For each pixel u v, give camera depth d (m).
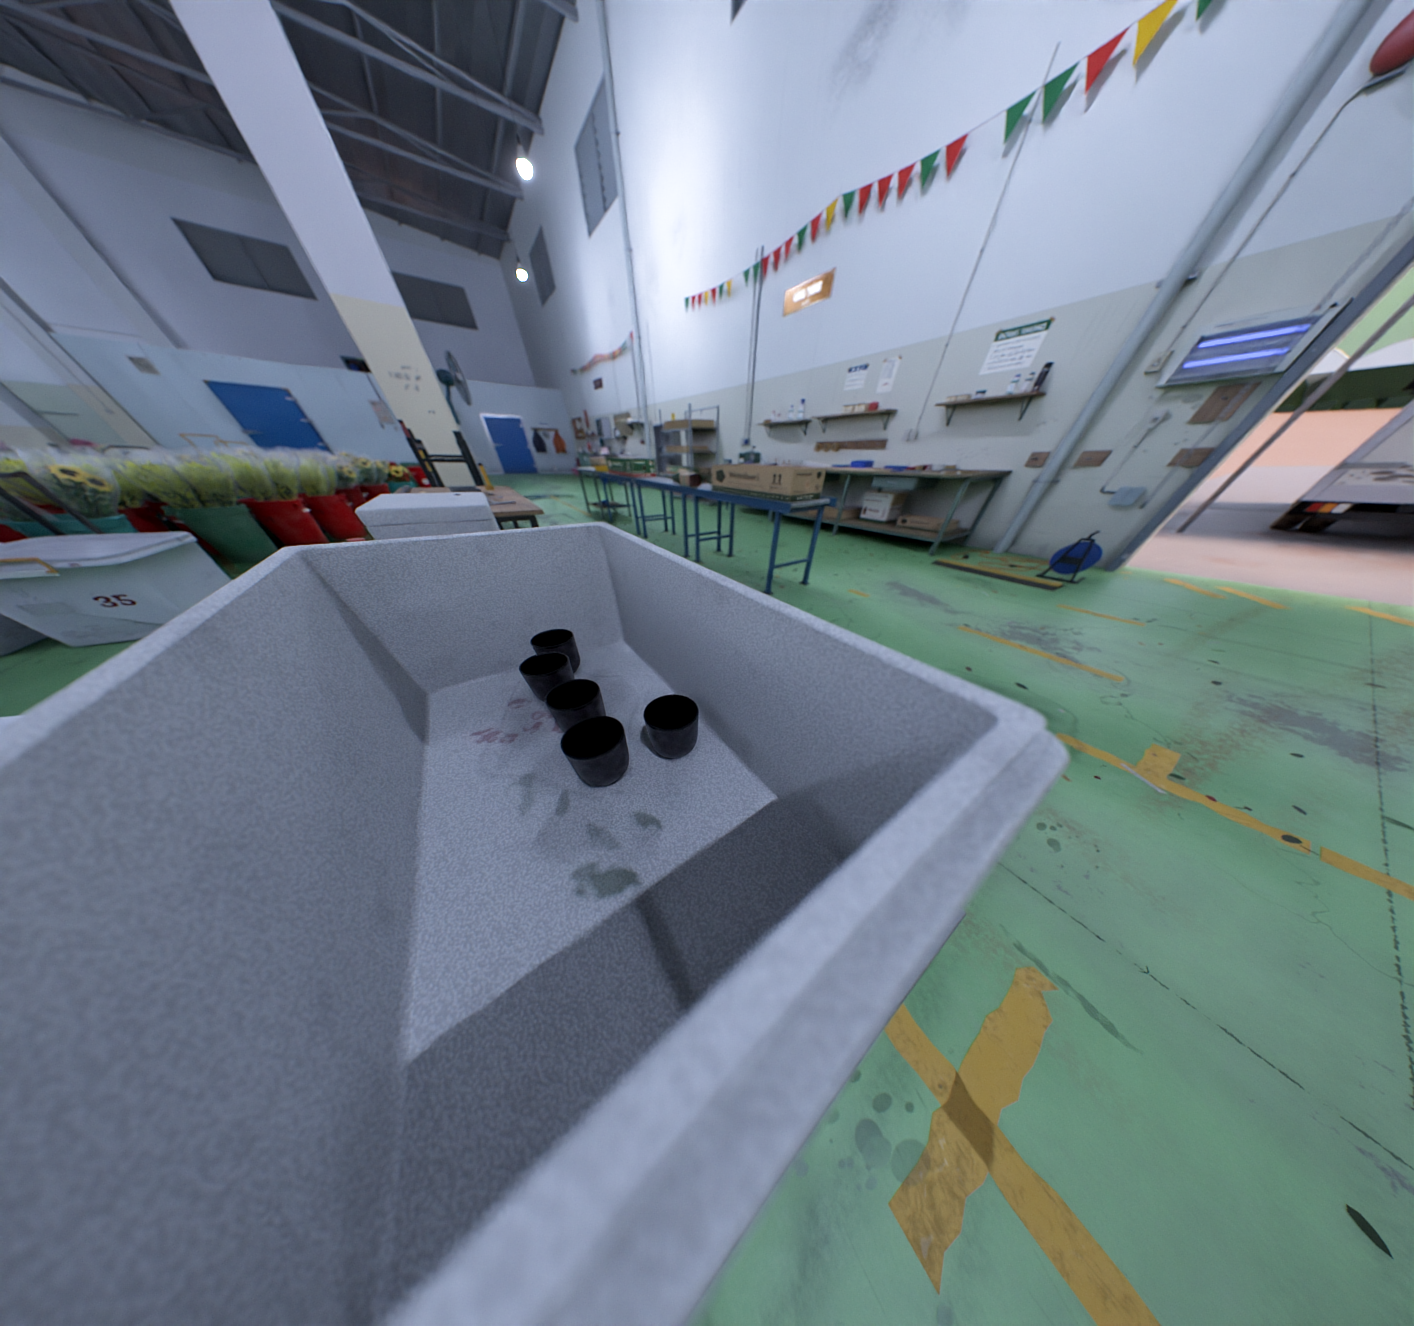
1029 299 2.955
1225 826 1.024
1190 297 2.417
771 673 0.309
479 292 13.855
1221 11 2.118
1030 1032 0.664
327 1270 0.164
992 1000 0.698
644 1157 0.061
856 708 0.238
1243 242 2.231
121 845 0.155
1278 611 2.283
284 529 3.423
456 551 0.484
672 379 7.268
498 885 0.322
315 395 10.009
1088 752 1.254
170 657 0.210
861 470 3.837
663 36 4.877
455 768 0.438
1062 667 1.734
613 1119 0.064
